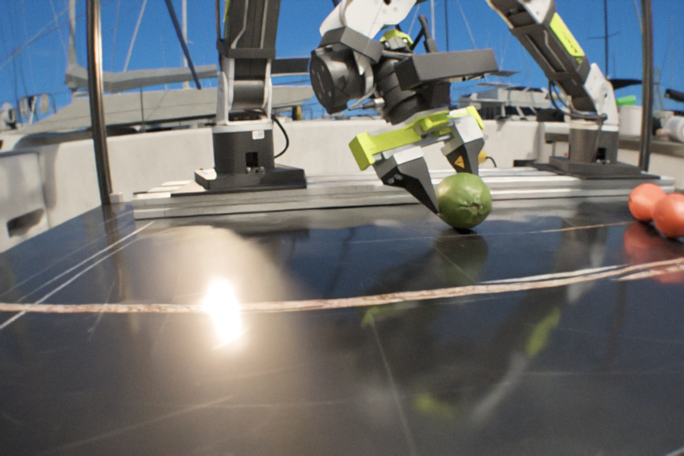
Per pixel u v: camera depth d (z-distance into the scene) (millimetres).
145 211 519
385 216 490
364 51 384
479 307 243
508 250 348
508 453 126
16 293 268
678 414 127
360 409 157
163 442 135
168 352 199
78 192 1351
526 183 572
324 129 1438
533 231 405
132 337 213
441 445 134
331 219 483
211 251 372
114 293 275
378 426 147
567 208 509
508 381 168
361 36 381
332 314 243
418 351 199
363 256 348
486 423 143
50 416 141
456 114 456
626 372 161
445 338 210
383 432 143
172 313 245
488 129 1529
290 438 141
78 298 264
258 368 188
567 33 520
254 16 468
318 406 160
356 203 550
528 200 567
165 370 183
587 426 133
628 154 1082
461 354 193
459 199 390
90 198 1365
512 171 699
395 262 330
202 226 469
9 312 235
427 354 196
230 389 171
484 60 376
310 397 166
